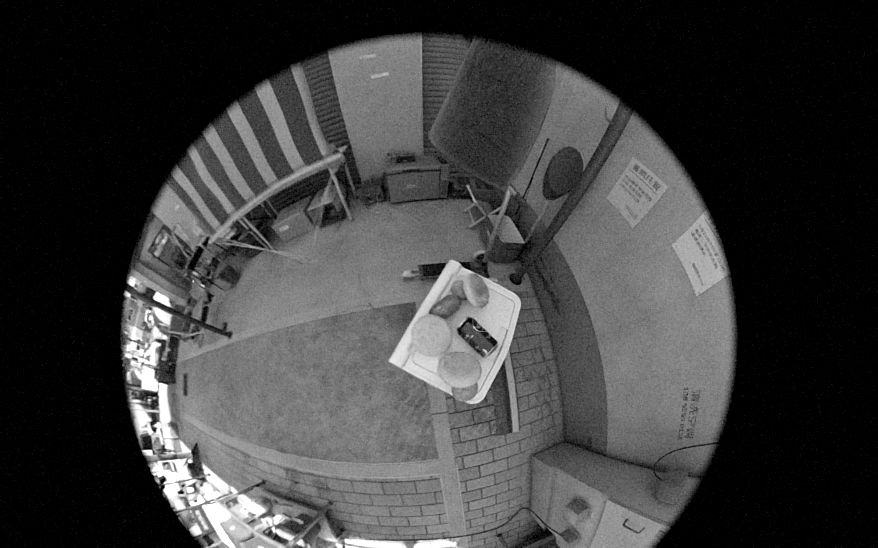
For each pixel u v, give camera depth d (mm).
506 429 940
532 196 846
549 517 542
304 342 1092
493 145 238
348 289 1192
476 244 1298
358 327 1118
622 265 411
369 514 778
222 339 1096
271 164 191
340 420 965
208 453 681
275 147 147
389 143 987
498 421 963
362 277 1216
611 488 261
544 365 1050
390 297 1167
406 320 1129
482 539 699
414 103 553
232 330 1124
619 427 455
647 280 295
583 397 767
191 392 878
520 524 721
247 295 1225
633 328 416
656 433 217
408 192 1336
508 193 541
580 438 740
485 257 1021
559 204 653
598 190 353
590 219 494
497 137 212
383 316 1136
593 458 531
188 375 939
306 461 867
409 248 1282
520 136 194
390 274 1218
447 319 533
